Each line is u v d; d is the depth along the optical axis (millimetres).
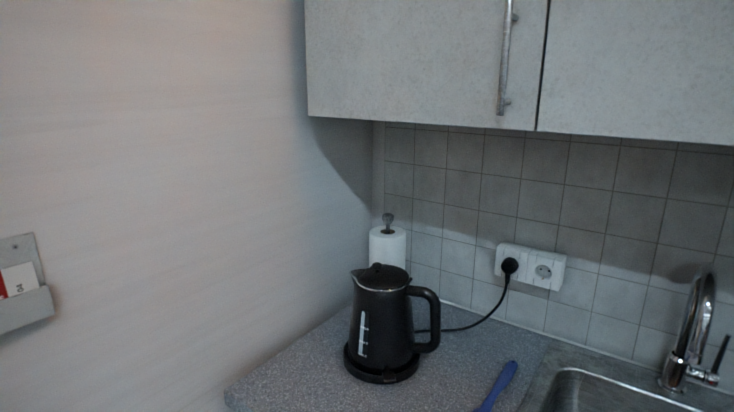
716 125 531
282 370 939
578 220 961
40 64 570
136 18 662
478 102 709
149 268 751
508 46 621
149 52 688
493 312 1056
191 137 776
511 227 1059
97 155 650
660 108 562
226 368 939
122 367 739
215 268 870
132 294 733
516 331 1086
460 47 705
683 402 834
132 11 655
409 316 910
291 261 1056
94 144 644
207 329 879
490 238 1100
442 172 1138
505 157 1027
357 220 1265
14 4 535
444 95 742
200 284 846
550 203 989
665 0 532
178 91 740
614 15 568
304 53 973
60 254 630
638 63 565
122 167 684
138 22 665
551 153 962
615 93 589
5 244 569
